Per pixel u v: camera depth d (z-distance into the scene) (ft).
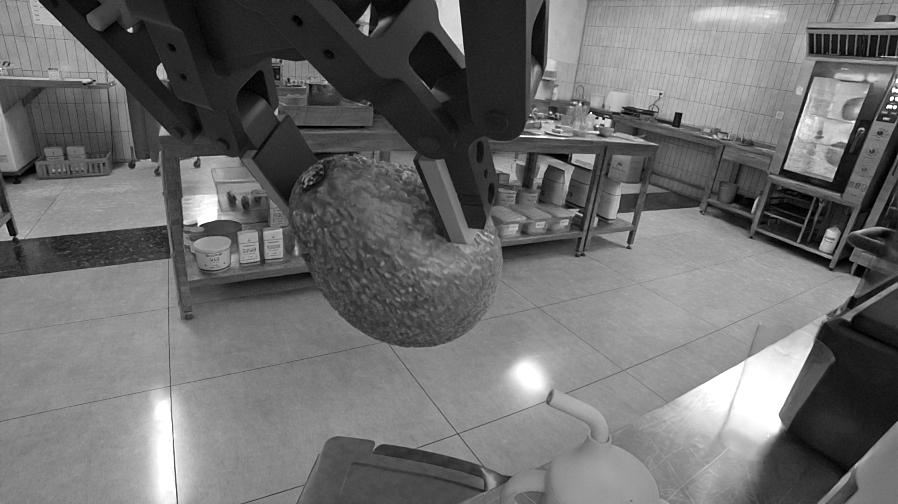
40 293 6.637
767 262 12.249
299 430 4.896
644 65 20.005
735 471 1.338
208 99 0.364
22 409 4.493
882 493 0.592
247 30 0.313
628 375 6.544
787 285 10.741
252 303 7.223
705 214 16.634
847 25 10.560
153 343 5.911
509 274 9.403
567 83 23.626
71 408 4.619
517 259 10.198
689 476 1.309
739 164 16.595
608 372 6.570
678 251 12.093
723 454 1.405
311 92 7.061
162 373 5.392
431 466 2.651
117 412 4.684
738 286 10.266
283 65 16.293
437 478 2.592
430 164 0.376
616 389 6.209
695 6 17.370
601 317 8.119
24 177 12.166
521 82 0.278
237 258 7.189
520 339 7.167
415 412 5.406
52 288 6.819
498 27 0.251
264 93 0.455
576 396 5.993
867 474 0.637
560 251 10.978
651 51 19.556
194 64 0.332
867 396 1.241
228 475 4.201
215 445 4.513
